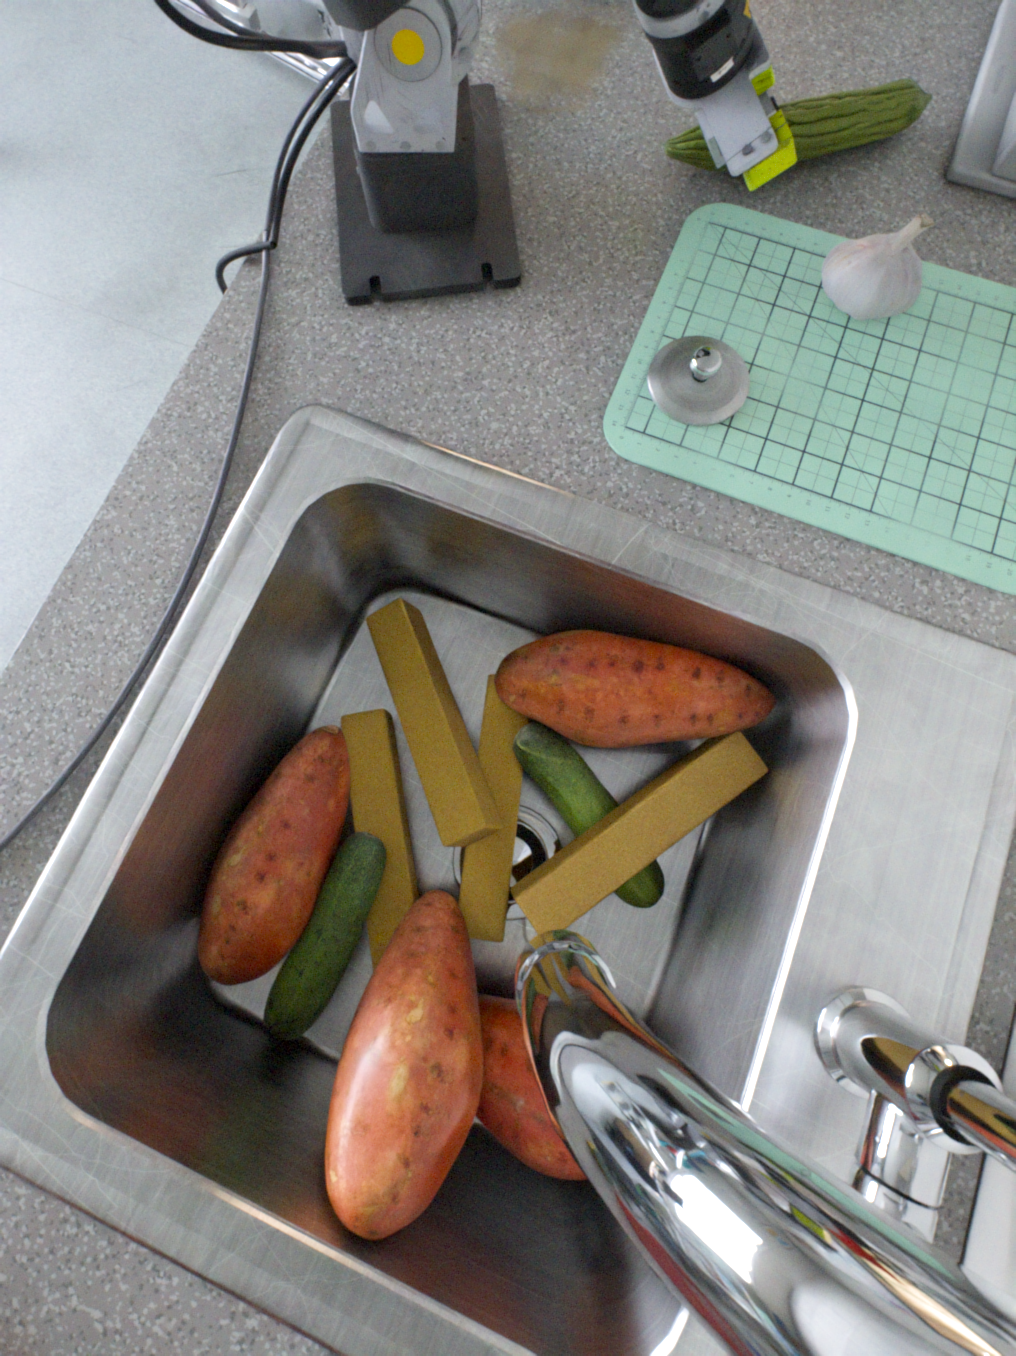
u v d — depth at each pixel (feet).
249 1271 1.129
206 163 5.483
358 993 1.748
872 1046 1.047
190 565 1.431
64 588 1.448
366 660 1.962
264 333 1.587
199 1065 1.471
